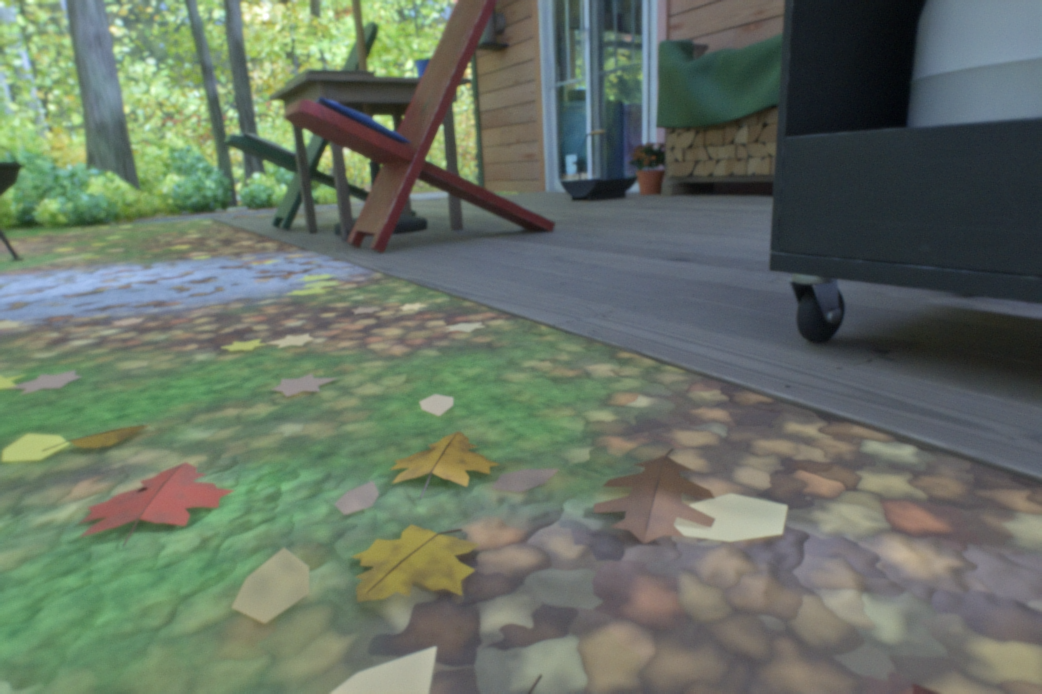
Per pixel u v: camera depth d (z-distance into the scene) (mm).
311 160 3105
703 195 4139
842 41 757
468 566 399
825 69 751
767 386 679
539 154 6137
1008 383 651
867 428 581
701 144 3933
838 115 783
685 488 474
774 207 767
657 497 457
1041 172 539
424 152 1999
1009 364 706
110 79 5474
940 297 1032
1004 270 576
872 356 758
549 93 5926
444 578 387
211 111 6583
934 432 549
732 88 3644
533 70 5996
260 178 5906
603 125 5301
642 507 447
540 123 6025
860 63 784
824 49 743
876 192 660
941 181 606
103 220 4510
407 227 2658
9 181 2438
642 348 841
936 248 621
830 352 782
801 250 747
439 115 2000
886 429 566
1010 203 562
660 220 2598
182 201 5367
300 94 2491
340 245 2313
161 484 515
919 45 735
